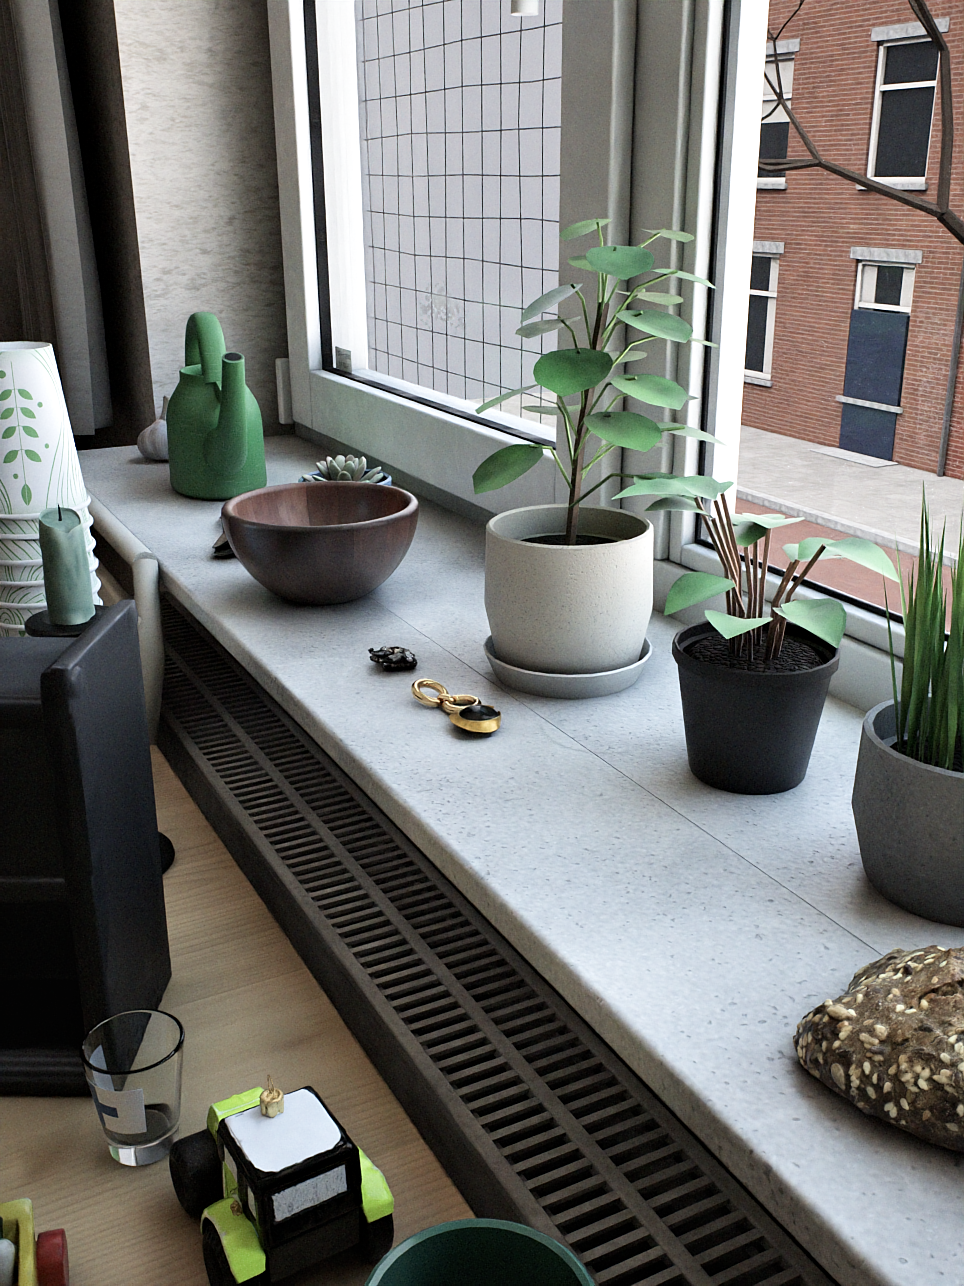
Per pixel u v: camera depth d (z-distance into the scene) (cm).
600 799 67.5
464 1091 68.5
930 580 51.8
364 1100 64.9
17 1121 63.8
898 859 55.8
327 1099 65.0
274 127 150.5
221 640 95.2
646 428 75.6
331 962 82.4
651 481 66.8
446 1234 44.7
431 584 103.0
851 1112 45.1
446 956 86.3
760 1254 58.2
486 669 85.3
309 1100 54.4
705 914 57.0
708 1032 49.2
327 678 84.0
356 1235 53.1
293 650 89.0
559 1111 66.9
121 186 149.9
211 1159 56.9
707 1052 48.1
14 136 154.4
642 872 60.4
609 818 65.5
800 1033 47.3
